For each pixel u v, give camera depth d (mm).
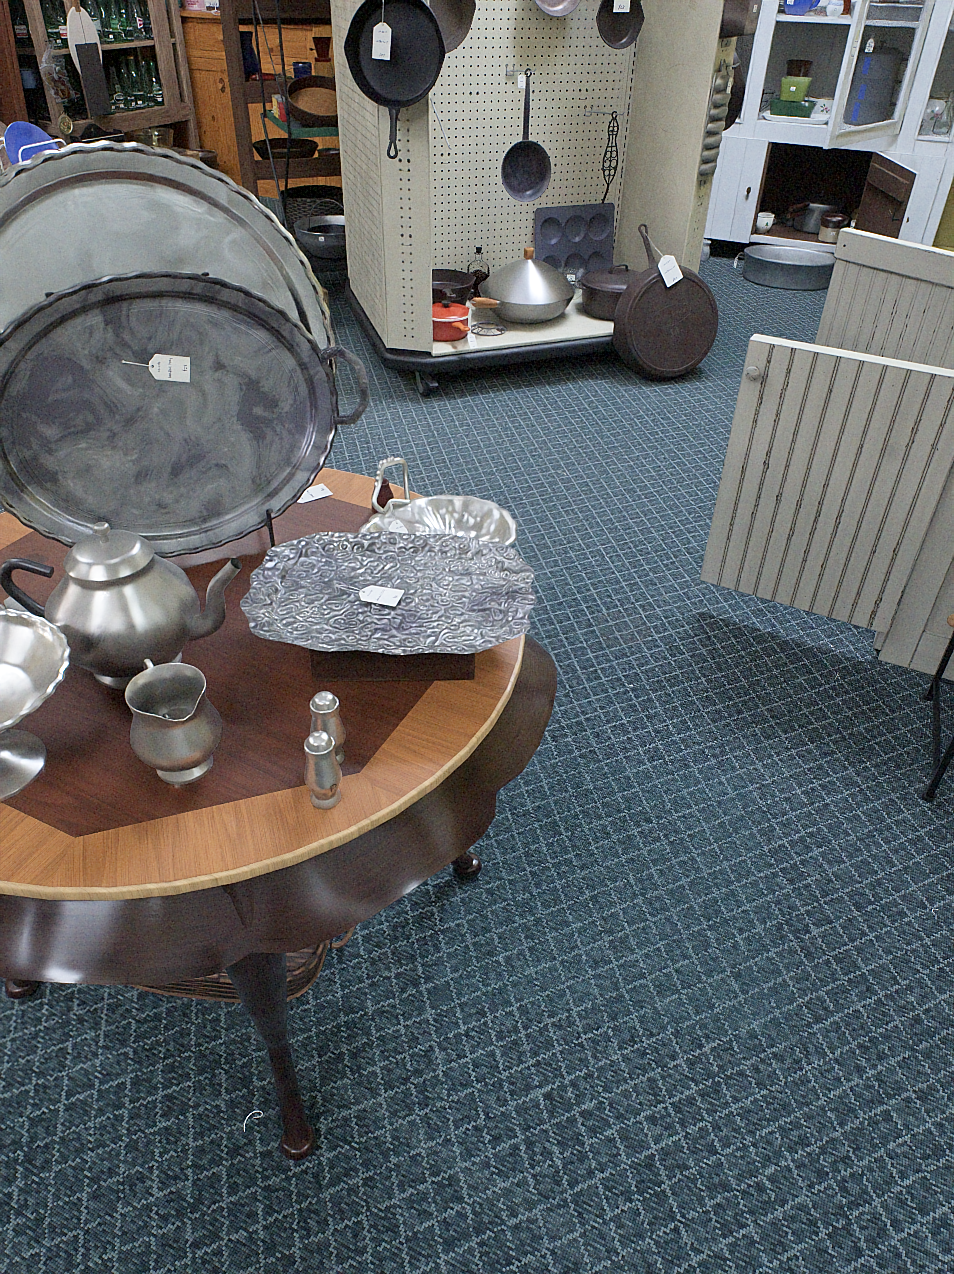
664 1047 1252
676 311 3042
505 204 3236
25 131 2077
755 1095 1202
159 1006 1284
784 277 4006
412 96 2434
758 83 3945
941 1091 1212
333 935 798
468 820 886
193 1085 1197
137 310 1010
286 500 1132
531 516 2401
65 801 801
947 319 2276
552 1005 1298
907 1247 1065
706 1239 1067
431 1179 1113
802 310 3816
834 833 1562
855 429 1693
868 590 1854
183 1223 1069
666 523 2387
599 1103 1190
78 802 801
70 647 861
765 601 2112
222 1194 1095
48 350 979
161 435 1054
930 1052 1255
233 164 5236
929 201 3892
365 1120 1167
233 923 792
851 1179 1123
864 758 1708
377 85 2439
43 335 971
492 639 882
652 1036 1264
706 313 3070
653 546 2294
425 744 867
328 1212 1082
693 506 2462
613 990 1319
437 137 3022
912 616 1856
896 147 3851
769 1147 1151
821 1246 1064
